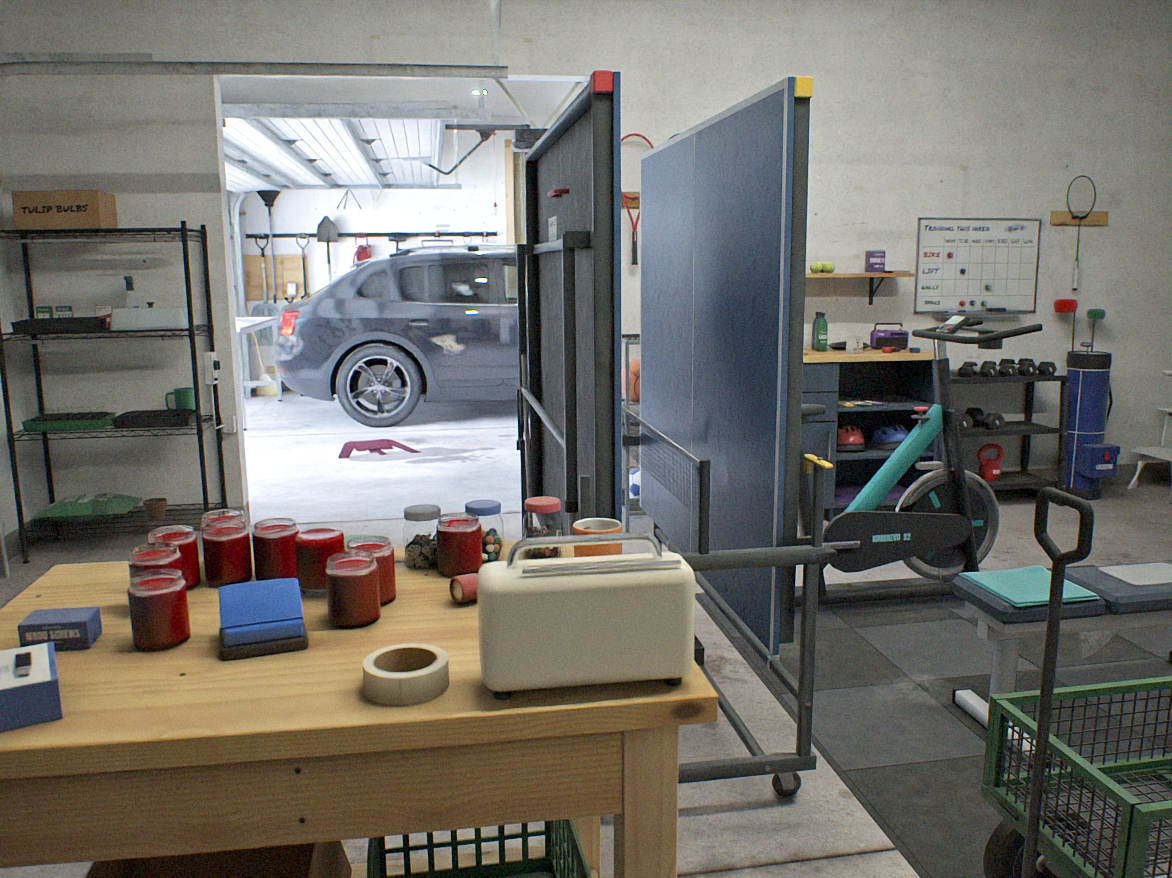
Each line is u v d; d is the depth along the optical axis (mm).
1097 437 5444
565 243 2220
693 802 2441
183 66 4030
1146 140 5505
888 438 5180
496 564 1139
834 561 3666
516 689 1117
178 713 1092
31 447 4797
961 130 5307
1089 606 2574
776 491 2272
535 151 3188
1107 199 5531
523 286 3410
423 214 10680
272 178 9114
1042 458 5767
